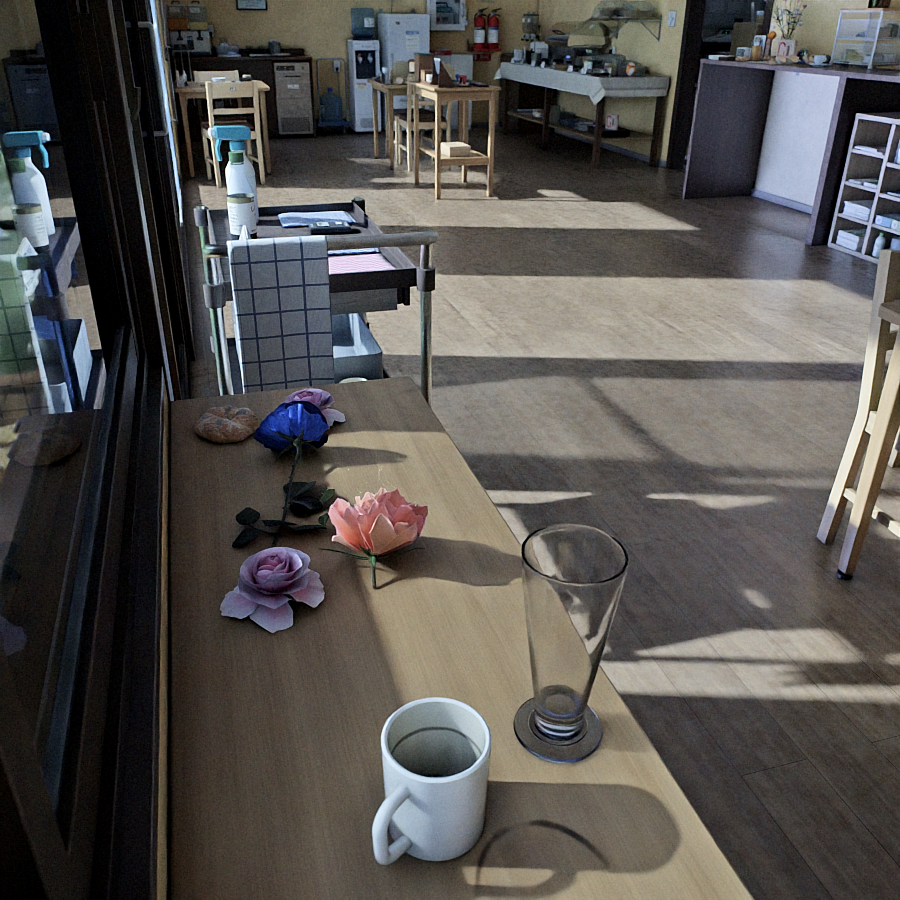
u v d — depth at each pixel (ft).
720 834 4.862
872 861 4.712
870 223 16.040
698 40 23.994
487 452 9.062
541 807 2.149
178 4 28.508
